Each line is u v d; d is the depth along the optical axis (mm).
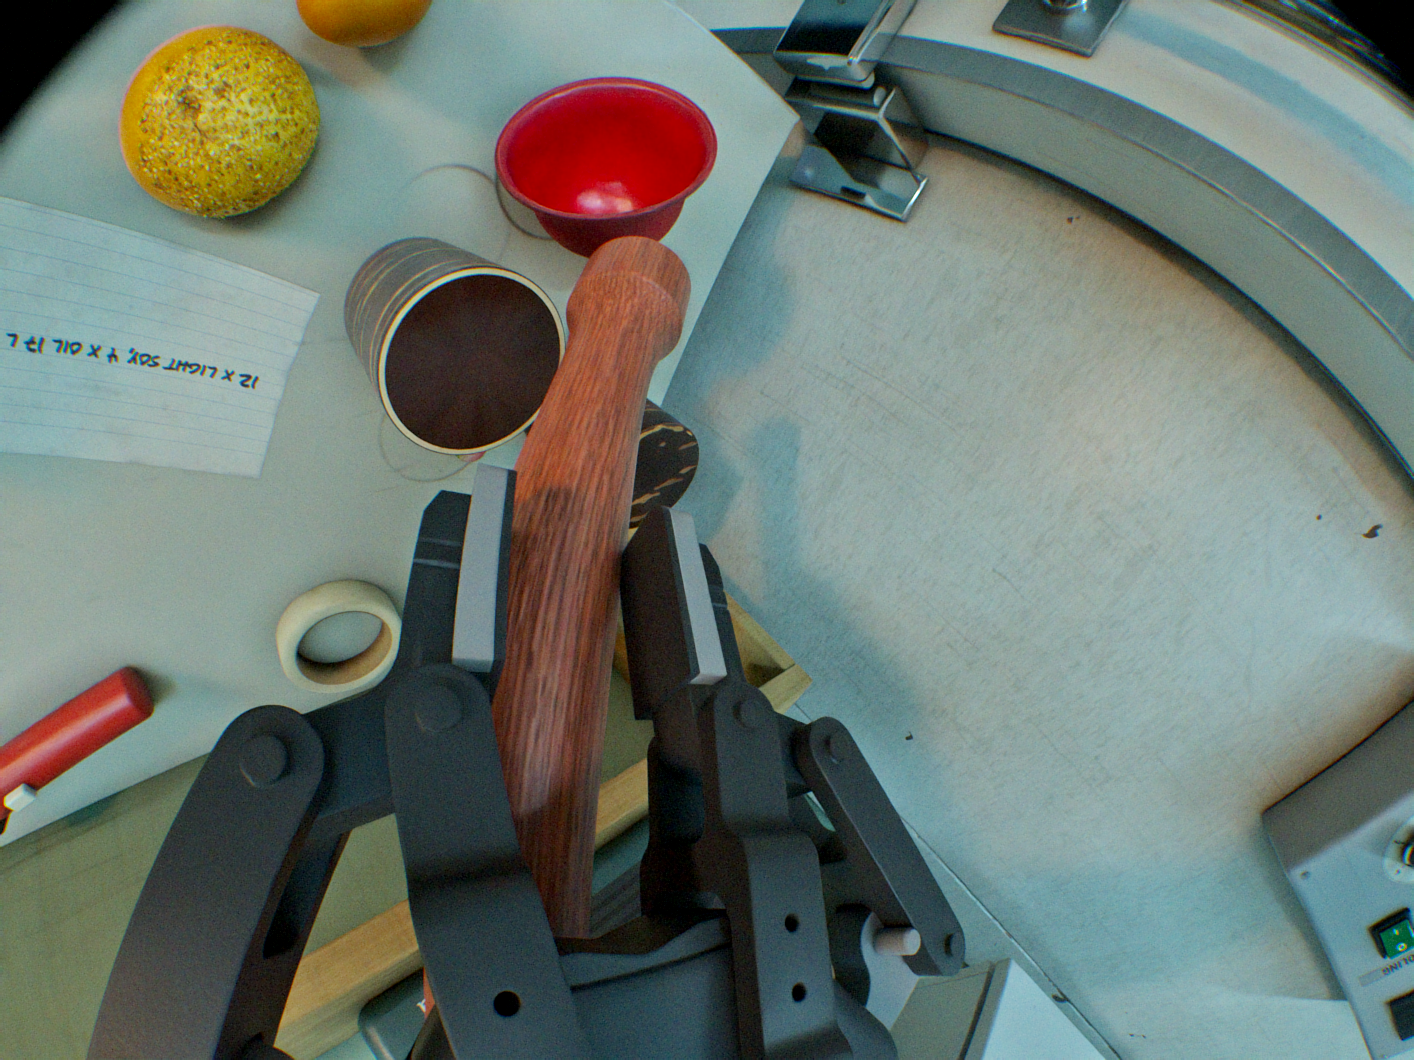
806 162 236
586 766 79
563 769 74
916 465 301
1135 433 197
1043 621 277
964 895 386
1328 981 138
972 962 400
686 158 139
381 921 127
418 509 258
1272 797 182
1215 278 123
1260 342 121
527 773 70
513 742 70
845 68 126
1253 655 181
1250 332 123
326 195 91
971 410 261
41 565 73
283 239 92
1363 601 118
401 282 104
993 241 200
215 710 212
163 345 80
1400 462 79
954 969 68
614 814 203
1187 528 193
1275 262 75
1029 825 325
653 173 159
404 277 105
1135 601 230
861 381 302
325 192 89
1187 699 219
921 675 355
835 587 381
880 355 285
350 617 271
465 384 137
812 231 270
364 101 68
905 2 87
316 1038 122
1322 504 126
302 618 217
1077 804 292
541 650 75
